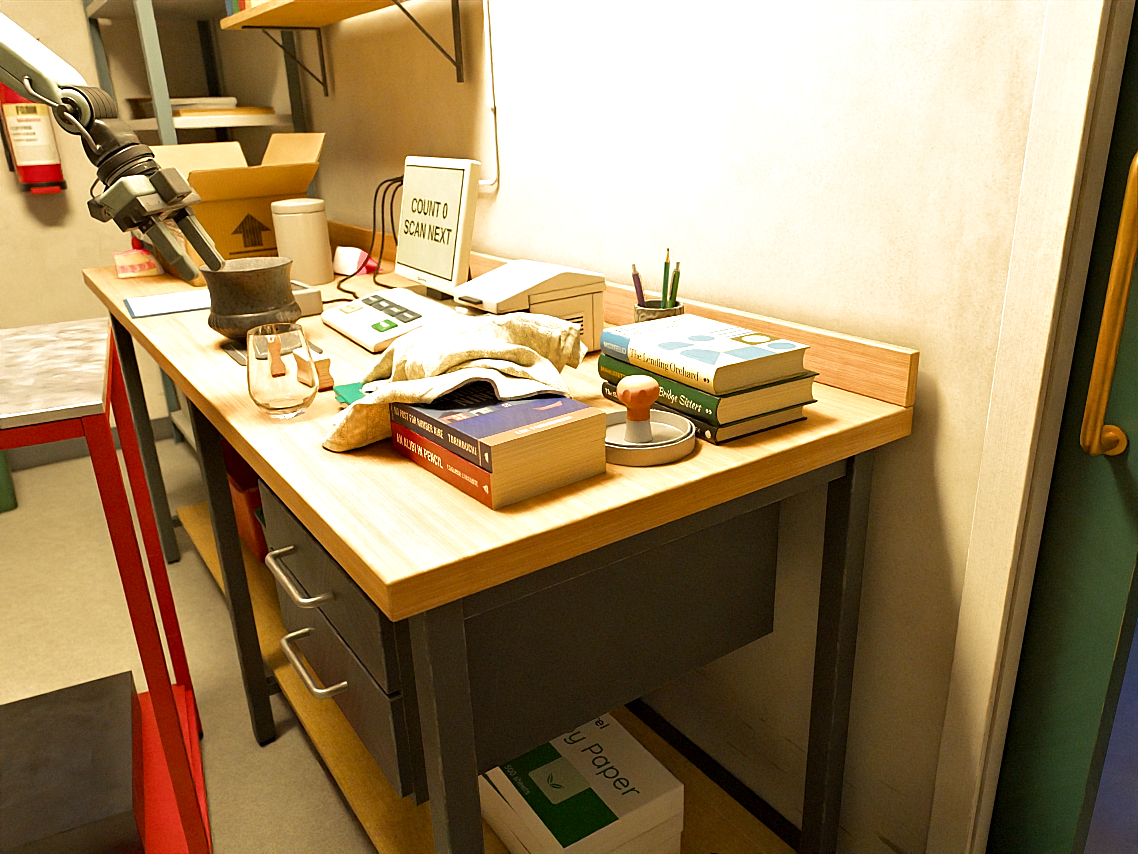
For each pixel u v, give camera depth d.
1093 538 0.971
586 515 0.804
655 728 1.757
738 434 0.975
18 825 1.327
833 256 1.132
